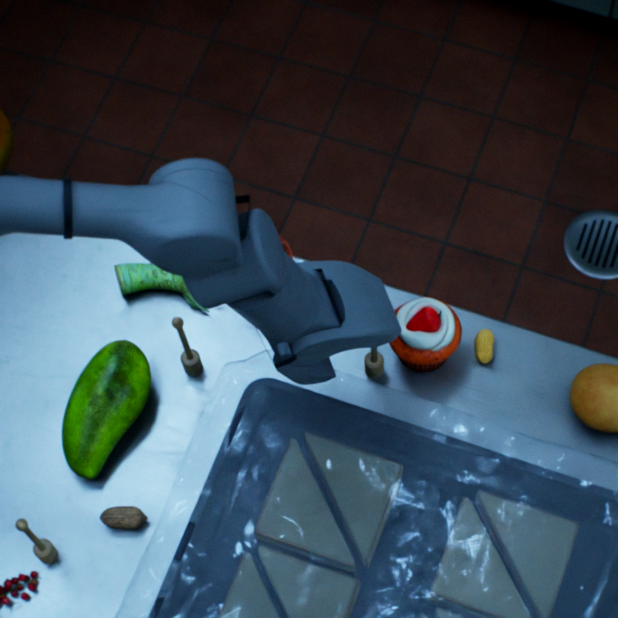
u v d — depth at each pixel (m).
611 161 2.452
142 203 0.921
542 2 2.591
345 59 2.569
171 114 2.542
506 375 1.323
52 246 1.407
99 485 1.303
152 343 1.357
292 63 2.572
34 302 1.383
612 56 2.542
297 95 2.542
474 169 2.459
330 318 1.126
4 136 1.380
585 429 1.298
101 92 2.571
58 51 2.616
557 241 2.394
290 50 2.584
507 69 2.541
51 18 2.650
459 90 2.528
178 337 1.358
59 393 1.342
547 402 1.310
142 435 1.320
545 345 1.333
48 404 1.338
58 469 1.311
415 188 2.450
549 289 2.358
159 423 1.324
